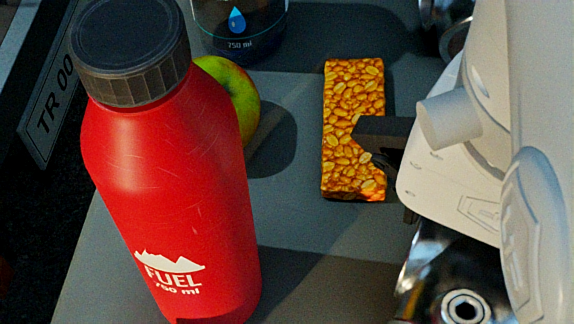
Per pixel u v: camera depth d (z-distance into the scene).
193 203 0.293
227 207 0.315
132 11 0.253
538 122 0.131
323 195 0.467
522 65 0.143
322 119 0.507
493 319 0.348
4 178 1.509
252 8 0.492
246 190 0.336
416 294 0.373
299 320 0.434
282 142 0.505
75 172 1.472
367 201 0.465
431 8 0.486
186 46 0.252
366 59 0.507
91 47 0.248
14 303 1.343
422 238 0.380
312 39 0.548
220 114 0.284
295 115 0.515
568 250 0.117
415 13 0.538
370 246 0.448
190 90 0.269
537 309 0.126
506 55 0.186
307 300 0.440
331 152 0.473
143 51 0.241
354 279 0.440
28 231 1.422
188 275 0.352
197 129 0.274
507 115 0.206
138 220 0.307
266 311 0.442
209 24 0.517
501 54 0.188
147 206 0.292
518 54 0.146
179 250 0.328
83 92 1.581
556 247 0.118
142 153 0.273
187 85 0.267
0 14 0.848
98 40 0.249
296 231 0.466
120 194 0.291
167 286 0.373
